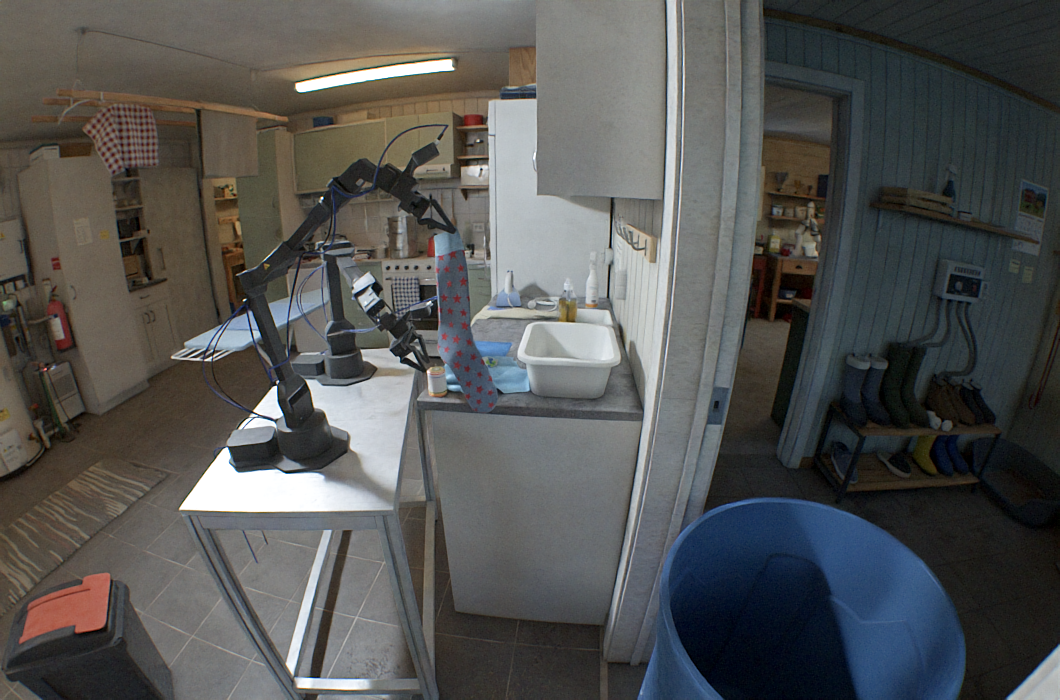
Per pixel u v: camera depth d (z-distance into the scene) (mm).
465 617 1472
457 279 864
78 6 884
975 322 1767
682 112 701
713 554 942
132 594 1347
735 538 940
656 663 749
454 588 1443
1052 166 1323
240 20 1485
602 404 1133
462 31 2040
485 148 3699
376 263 3592
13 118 1569
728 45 625
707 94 676
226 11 1360
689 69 664
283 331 4002
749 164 710
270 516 784
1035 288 1600
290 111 3560
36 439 2037
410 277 3548
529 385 1200
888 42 1360
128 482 2036
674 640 601
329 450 982
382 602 1519
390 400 1252
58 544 1478
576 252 2183
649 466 973
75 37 1079
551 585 1373
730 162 705
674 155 737
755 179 718
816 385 2051
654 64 795
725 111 679
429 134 3396
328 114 3716
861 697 678
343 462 954
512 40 2207
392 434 1075
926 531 1605
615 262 1960
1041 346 1687
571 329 1393
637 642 1210
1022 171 1398
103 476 2052
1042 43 787
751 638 1030
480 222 3948
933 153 1518
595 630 1407
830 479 2009
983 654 926
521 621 1456
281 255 803
